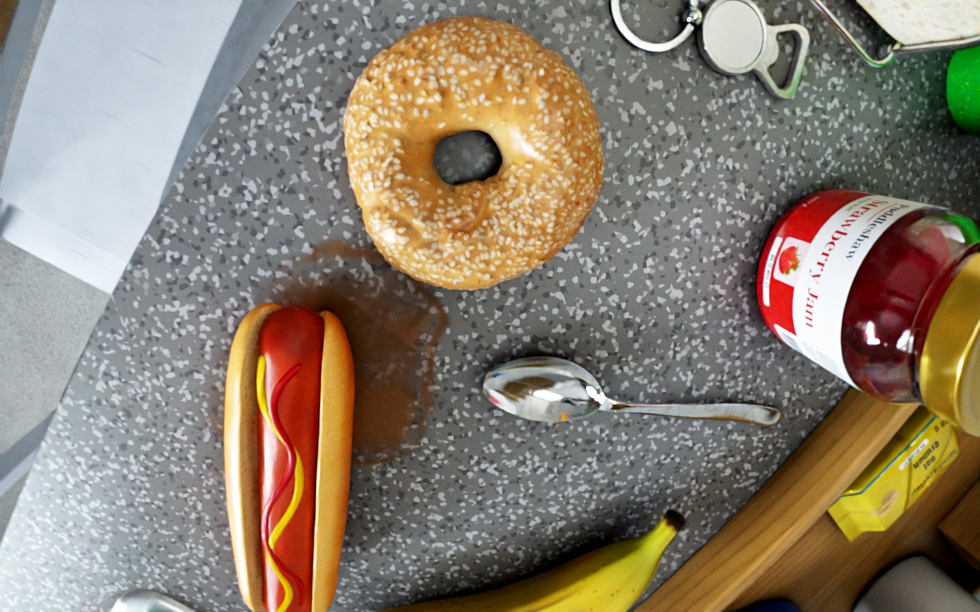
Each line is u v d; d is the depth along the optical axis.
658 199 0.191
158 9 0.652
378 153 0.151
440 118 0.149
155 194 0.738
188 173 0.162
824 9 0.167
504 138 0.158
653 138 0.183
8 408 1.041
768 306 0.198
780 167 0.195
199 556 0.213
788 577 0.267
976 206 0.217
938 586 0.257
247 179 0.167
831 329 0.160
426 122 0.149
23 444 0.485
